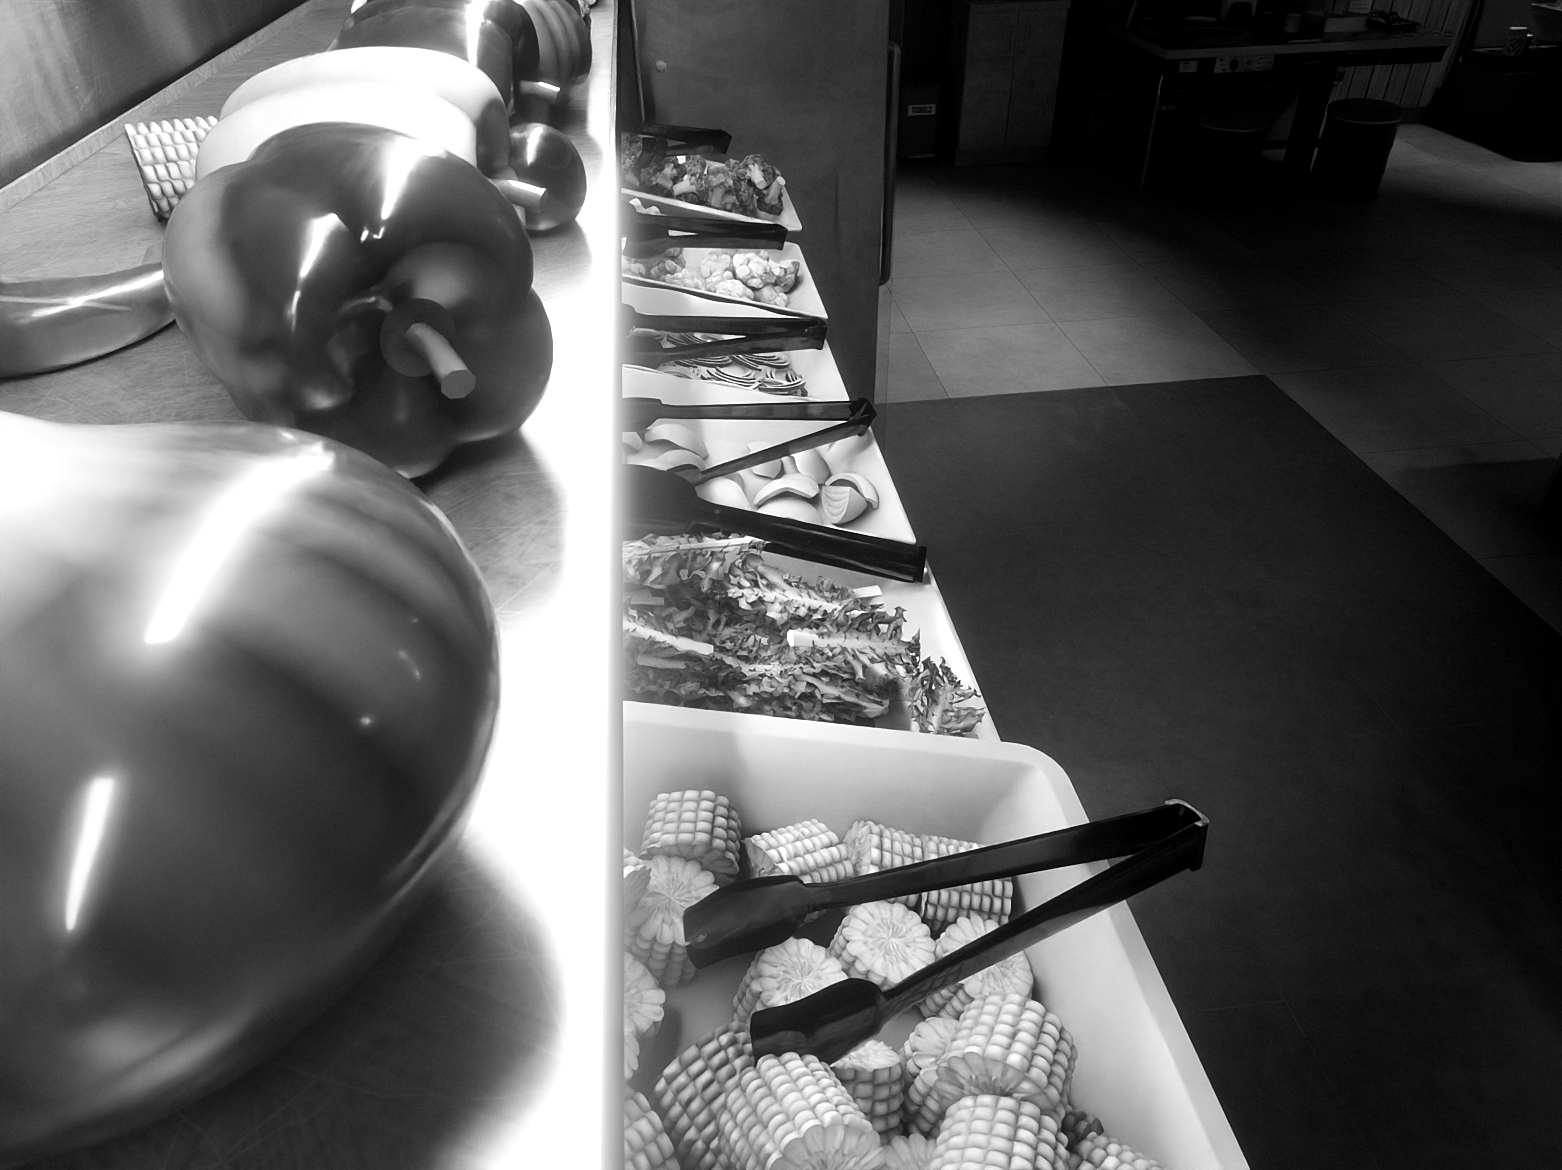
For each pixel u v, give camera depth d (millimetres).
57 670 130
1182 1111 417
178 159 534
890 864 514
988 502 3232
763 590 674
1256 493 3239
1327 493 3230
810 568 763
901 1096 426
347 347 294
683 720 519
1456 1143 1677
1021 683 2569
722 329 1054
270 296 276
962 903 512
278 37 1017
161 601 138
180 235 301
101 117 713
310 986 147
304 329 280
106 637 134
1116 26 5662
